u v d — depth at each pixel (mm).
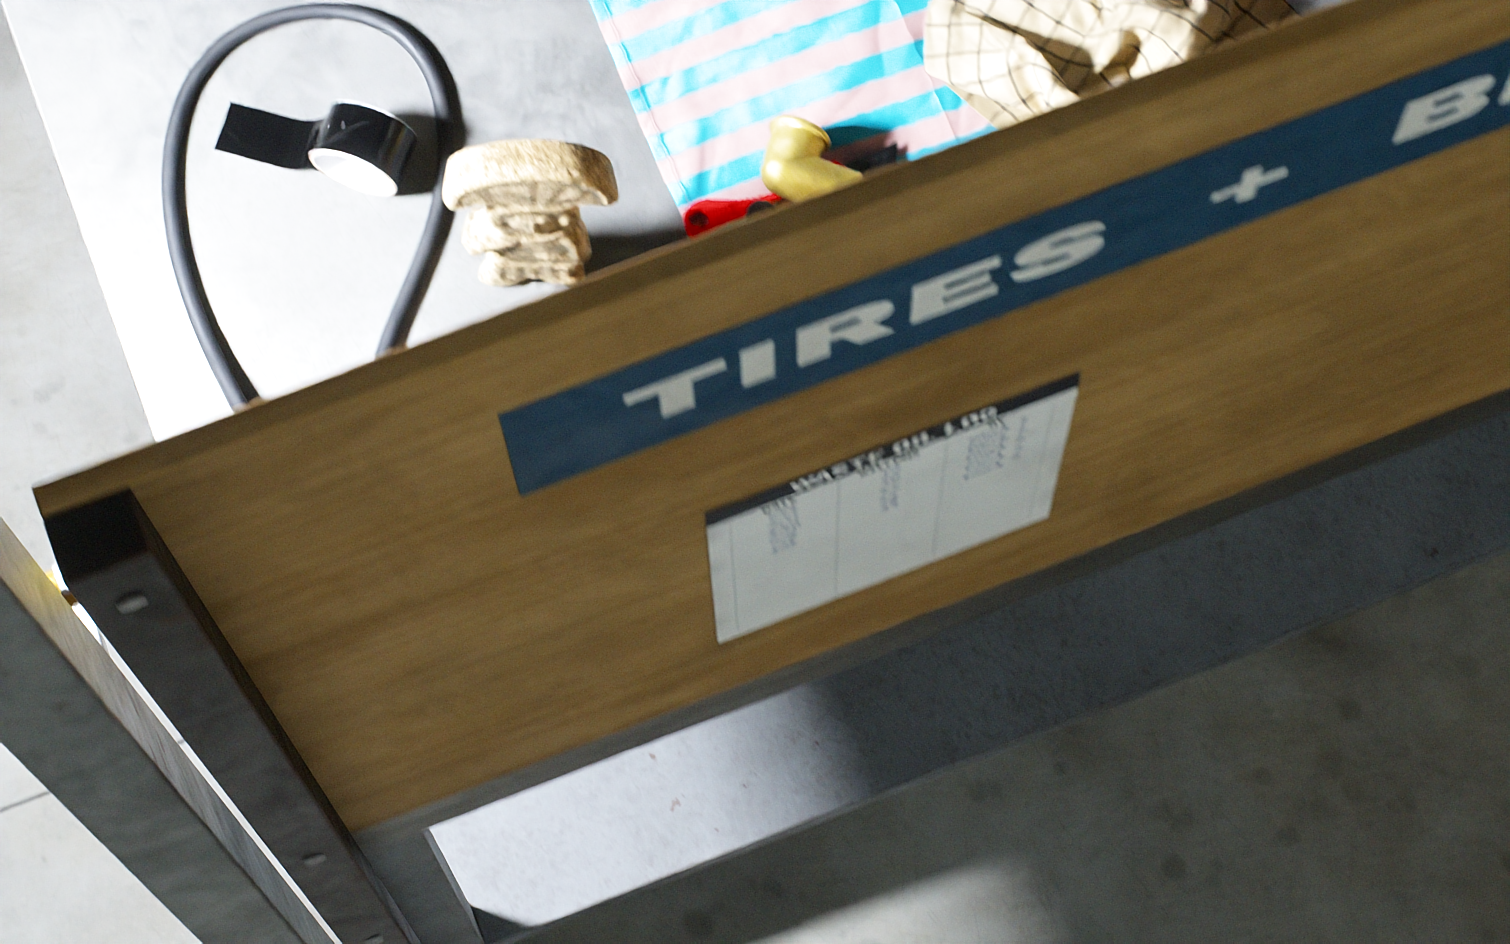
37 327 3360
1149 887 3204
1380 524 3096
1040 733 3055
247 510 1575
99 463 1490
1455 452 3115
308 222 2451
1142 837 3217
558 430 1638
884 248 1579
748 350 1636
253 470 1530
